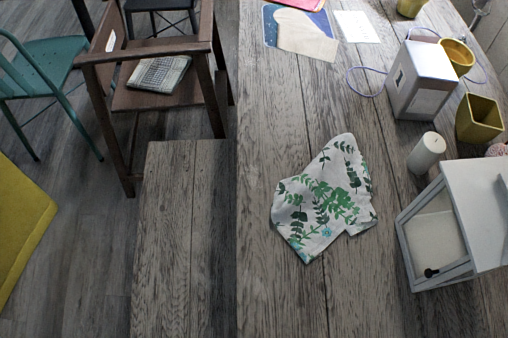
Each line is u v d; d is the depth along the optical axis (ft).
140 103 3.284
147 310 2.434
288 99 2.283
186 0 4.509
